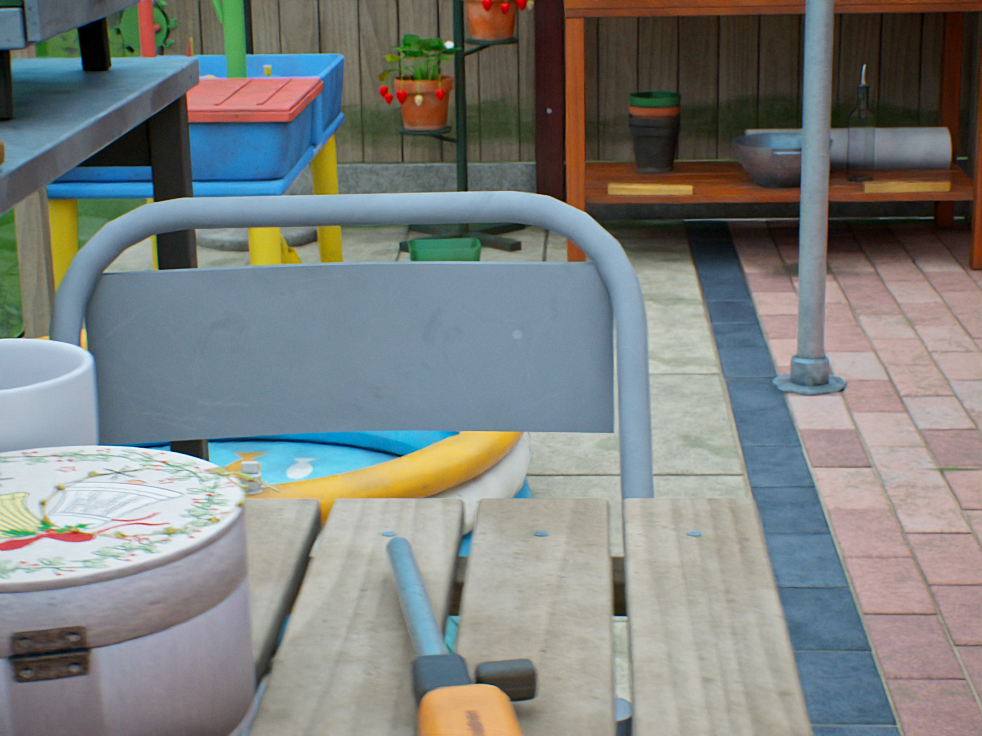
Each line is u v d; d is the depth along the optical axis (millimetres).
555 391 1328
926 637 2505
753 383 3648
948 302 4231
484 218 1298
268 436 3320
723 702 697
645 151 4800
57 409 753
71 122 1568
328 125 4191
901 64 5025
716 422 3410
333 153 4406
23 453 734
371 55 5078
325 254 4479
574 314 1312
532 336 1319
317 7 5053
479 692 651
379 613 781
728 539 855
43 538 646
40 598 611
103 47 1891
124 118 1690
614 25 5030
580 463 3203
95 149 1591
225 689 664
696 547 846
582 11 4396
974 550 2798
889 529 2883
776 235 4943
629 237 4947
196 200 1295
